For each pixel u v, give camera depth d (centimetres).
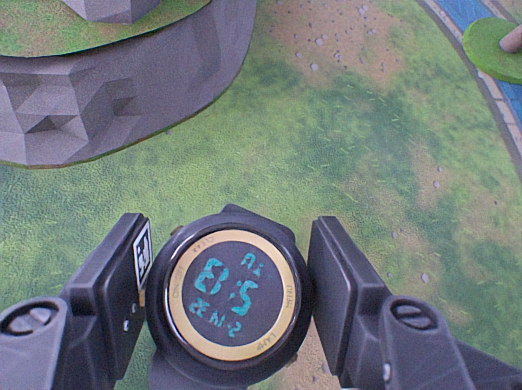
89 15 13.7
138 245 8.9
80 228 14.6
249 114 19.0
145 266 9.6
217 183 16.8
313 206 17.3
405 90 22.4
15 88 13.4
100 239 14.6
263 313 8.9
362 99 21.2
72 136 15.4
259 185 17.2
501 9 29.0
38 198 14.7
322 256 9.2
